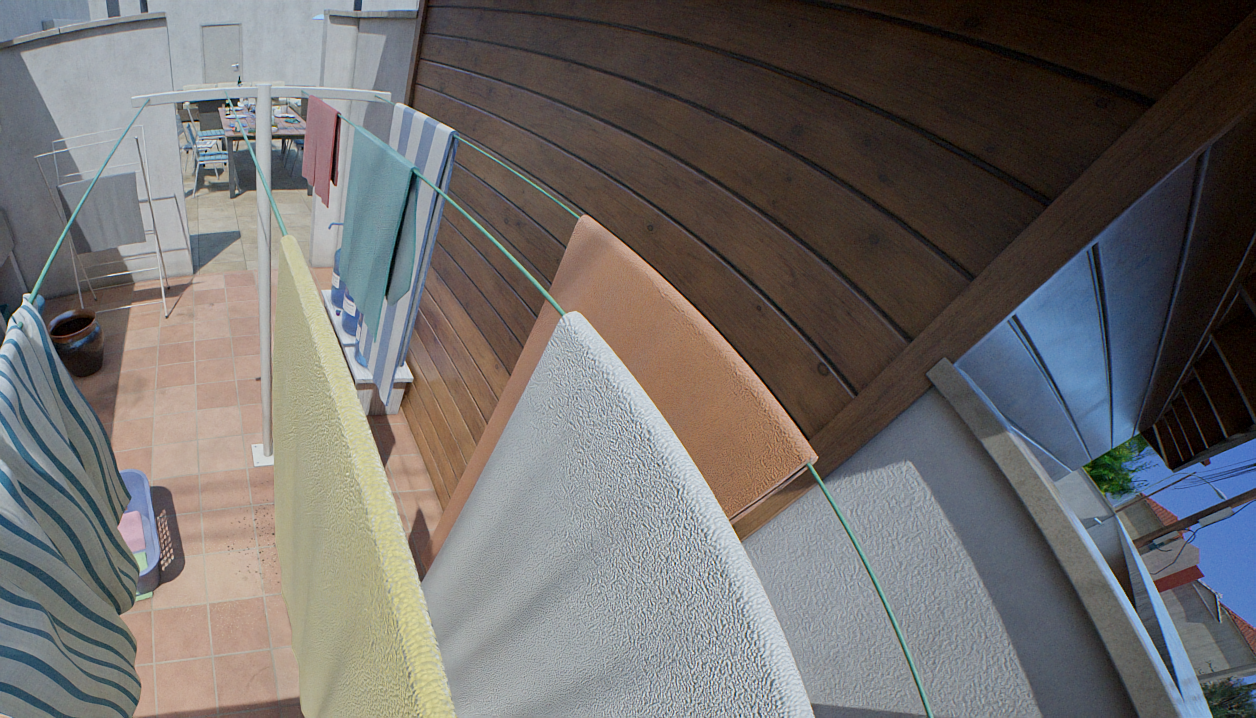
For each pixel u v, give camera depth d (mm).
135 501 2118
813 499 539
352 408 233
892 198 236
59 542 346
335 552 284
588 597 333
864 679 462
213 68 6702
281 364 425
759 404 299
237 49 6353
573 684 371
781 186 393
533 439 377
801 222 392
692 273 661
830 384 456
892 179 223
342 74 1928
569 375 313
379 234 620
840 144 264
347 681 283
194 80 6899
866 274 326
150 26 1491
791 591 610
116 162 2273
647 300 394
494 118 1048
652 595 269
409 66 1340
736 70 340
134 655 468
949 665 313
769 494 322
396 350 1203
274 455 575
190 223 3768
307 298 283
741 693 201
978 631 269
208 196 4162
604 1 471
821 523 530
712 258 600
